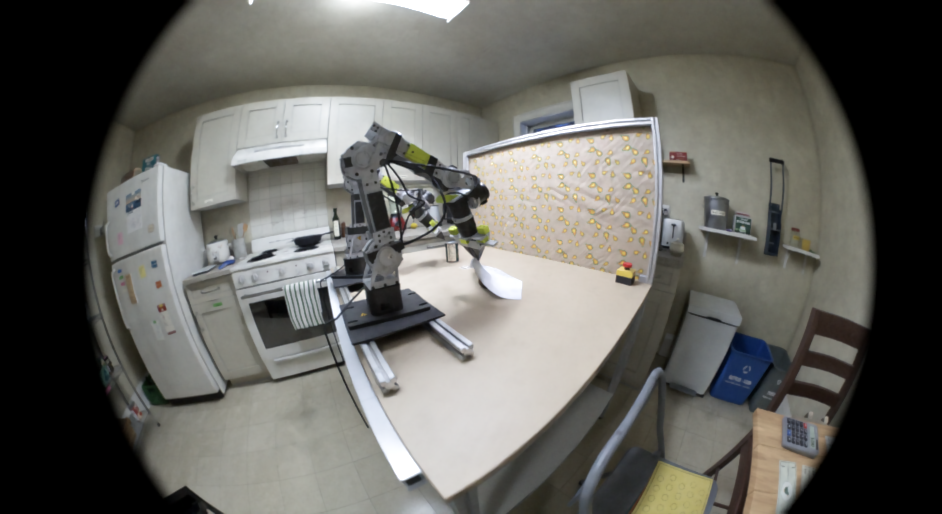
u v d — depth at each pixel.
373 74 1.395
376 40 0.943
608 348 0.410
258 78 0.769
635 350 1.061
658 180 0.641
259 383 0.992
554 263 1.080
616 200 0.818
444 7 0.689
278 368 1.068
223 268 0.818
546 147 1.019
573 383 0.330
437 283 0.839
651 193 0.693
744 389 0.583
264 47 0.507
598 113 1.190
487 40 1.107
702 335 0.868
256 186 1.198
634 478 0.321
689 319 0.942
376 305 0.484
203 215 0.877
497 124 2.310
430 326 0.493
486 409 0.292
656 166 0.628
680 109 0.915
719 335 0.773
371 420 0.257
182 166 0.585
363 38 0.880
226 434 0.464
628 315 0.534
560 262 1.096
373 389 0.320
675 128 1.004
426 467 0.192
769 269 0.627
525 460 0.621
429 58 1.307
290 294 1.056
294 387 1.082
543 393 0.316
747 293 0.786
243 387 0.885
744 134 0.586
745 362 0.614
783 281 0.524
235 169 0.869
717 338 0.783
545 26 0.892
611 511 0.249
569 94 1.570
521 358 0.411
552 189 1.055
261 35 0.390
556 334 0.485
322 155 1.363
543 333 0.493
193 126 0.541
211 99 0.576
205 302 0.698
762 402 0.418
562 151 0.958
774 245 0.577
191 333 0.570
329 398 1.079
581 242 0.993
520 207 1.239
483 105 2.377
